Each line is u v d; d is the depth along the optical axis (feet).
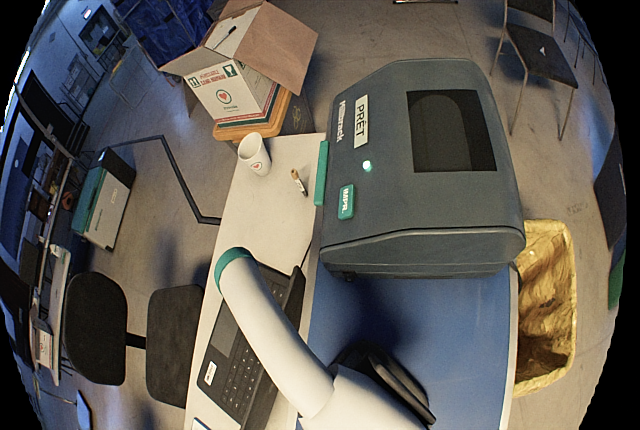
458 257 0.766
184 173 6.886
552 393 2.209
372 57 6.037
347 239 0.828
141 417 4.604
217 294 2.206
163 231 6.383
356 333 1.067
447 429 0.782
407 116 0.808
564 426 1.635
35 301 4.891
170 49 7.612
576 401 1.669
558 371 1.384
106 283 2.869
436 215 0.664
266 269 2.069
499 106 4.385
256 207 2.390
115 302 2.957
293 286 1.191
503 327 0.837
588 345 1.979
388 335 1.018
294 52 3.374
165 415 4.452
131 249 6.730
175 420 4.344
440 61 0.841
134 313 5.796
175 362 3.032
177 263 5.789
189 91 3.787
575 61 3.497
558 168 3.417
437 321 0.965
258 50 3.088
